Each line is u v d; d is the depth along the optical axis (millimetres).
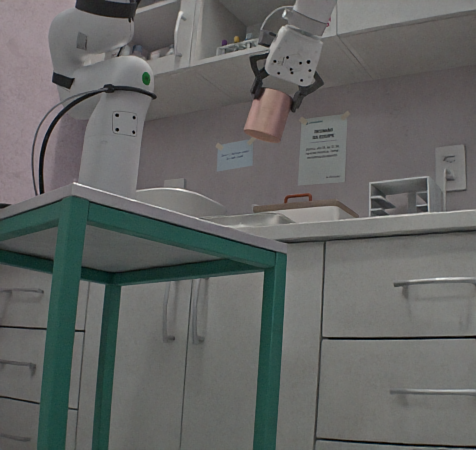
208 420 1276
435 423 1043
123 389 1405
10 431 1564
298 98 1346
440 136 1715
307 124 1946
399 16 1549
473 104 1683
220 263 1061
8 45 1943
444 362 1063
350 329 1169
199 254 1039
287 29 1273
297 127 1964
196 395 1305
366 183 1800
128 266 1201
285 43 1272
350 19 1623
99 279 1262
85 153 1036
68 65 1106
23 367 1589
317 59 1297
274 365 940
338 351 1171
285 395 1203
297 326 1226
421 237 1140
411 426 1064
